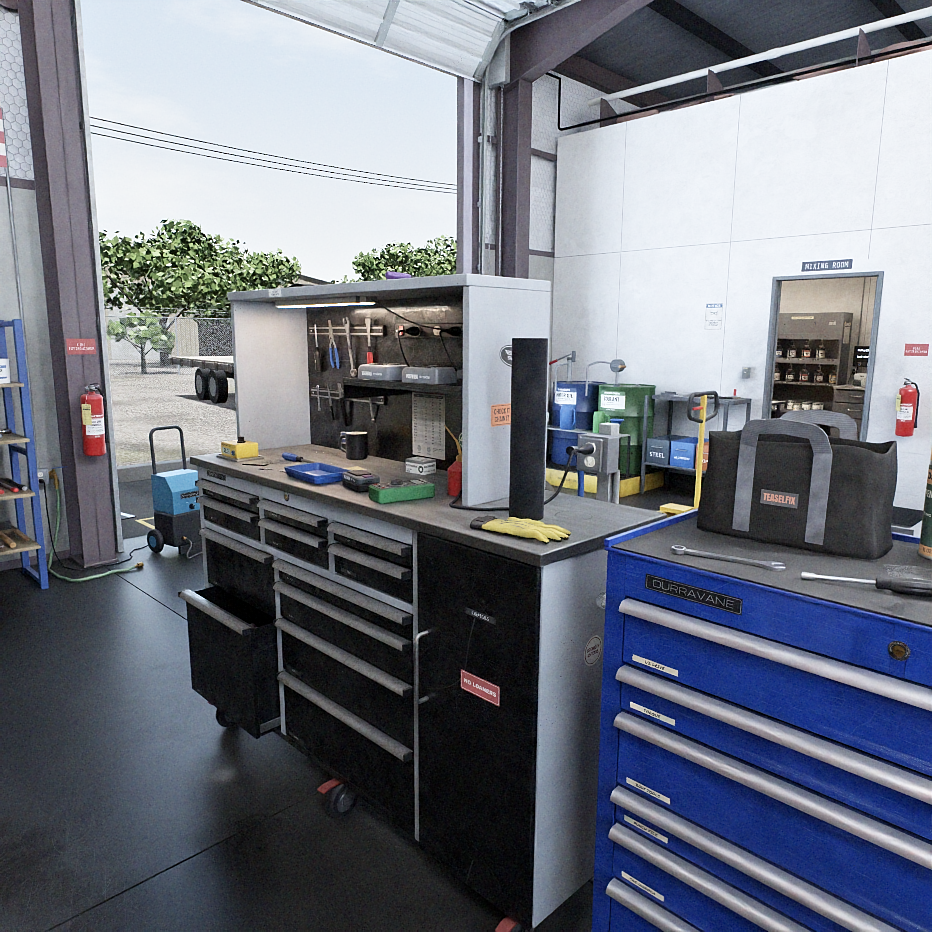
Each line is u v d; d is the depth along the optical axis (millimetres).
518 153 7212
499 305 1917
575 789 1754
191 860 2137
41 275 4670
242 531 2515
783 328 10275
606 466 1979
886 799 1103
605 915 1539
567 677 1666
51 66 4304
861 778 1125
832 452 1336
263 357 2828
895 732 1082
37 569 4758
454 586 1730
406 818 2018
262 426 2864
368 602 1989
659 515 1857
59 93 4351
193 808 2372
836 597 1136
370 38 6120
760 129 6486
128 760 2636
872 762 1104
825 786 1167
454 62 6755
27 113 4576
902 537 1458
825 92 6075
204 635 2634
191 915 1935
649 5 7022
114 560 4921
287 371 2911
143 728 2850
